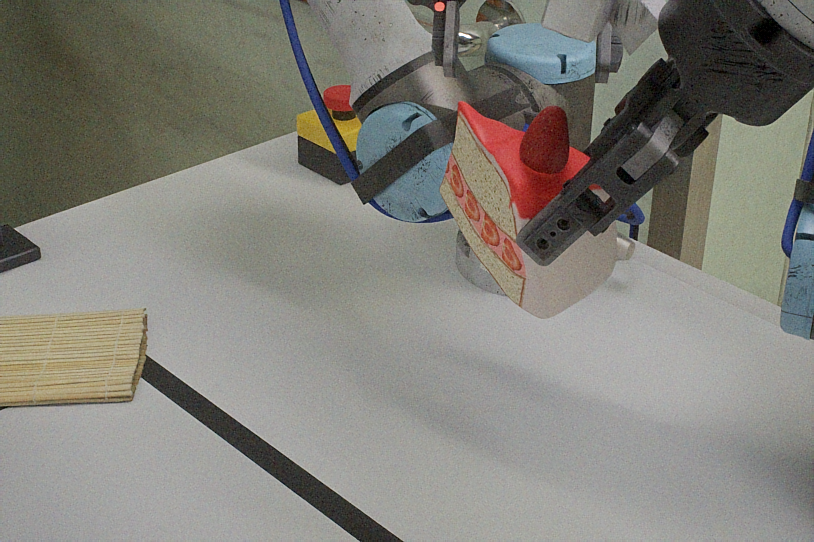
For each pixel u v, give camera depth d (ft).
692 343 3.451
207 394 3.239
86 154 7.200
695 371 3.339
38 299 3.622
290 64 5.521
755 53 1.876
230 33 5.772
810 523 2.841
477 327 3.512
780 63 1.878
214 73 5.976
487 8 4.533
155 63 6.331
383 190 3.262
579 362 3.371
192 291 3.664
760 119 1.963
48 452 3.037
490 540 2.787
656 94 2.027
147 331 3.485
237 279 3.722
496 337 3.470
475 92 3.254
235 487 2.933
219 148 6.163
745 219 4.504
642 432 3.117
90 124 7.045
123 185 7.002
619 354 3.404
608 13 1.985
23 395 3.186
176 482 2.946
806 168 2.844
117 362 3.320
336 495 2.910
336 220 4.034
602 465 3.008
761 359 3.388
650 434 3.110
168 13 6.092
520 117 3.298
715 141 4.166
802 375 3.327
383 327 3.509
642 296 3.656
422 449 3.055
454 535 2.800
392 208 3.264
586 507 2.881
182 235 3.945
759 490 2.935
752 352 3.416
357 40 3.242
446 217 3.315
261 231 3.970
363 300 3.628
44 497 2.899
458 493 2.920
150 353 3.394
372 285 3.698
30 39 7.229
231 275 3.741
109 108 6.827
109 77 6.714
